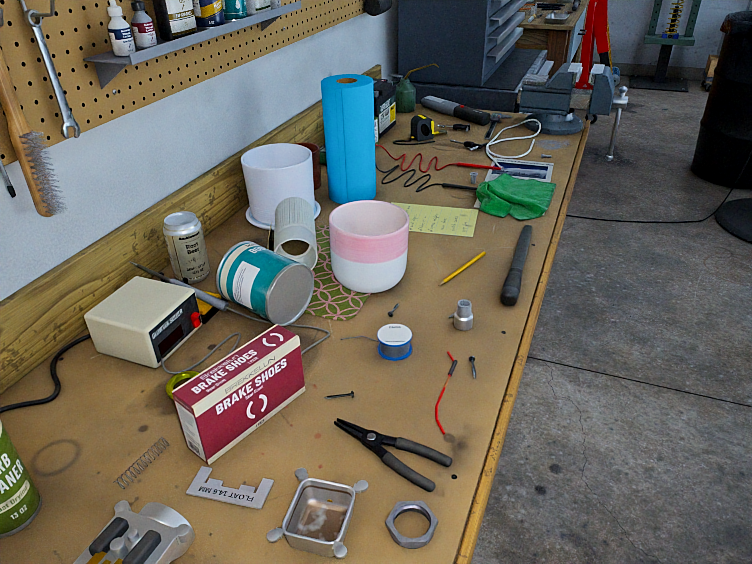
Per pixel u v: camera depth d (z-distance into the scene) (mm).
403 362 887
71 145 905
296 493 654
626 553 1574
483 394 827
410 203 1346
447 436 764
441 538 643
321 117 1628
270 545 641
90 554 542
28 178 801
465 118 1821
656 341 2308
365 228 1102
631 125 4431
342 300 1022
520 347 911
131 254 1040
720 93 3323
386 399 823
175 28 951
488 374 861
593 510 1685
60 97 823
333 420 792
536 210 1283
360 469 723
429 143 1668
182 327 922
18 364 865
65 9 827
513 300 985
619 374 2156
